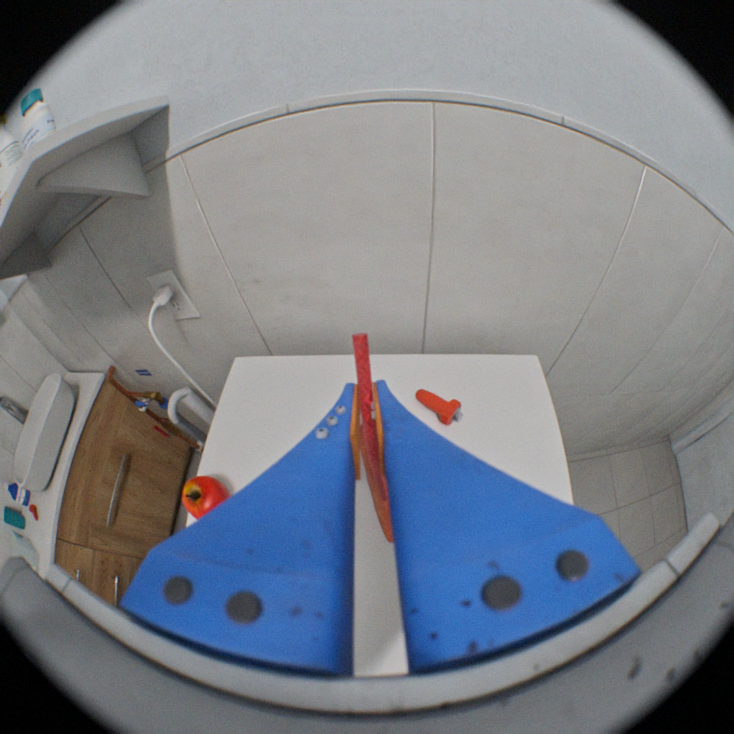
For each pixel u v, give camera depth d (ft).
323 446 0.185
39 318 1.415
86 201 0.716
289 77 0.514
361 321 1.482
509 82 0.458
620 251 0.872
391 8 0.277
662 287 0.931
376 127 0.680
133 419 2.681
